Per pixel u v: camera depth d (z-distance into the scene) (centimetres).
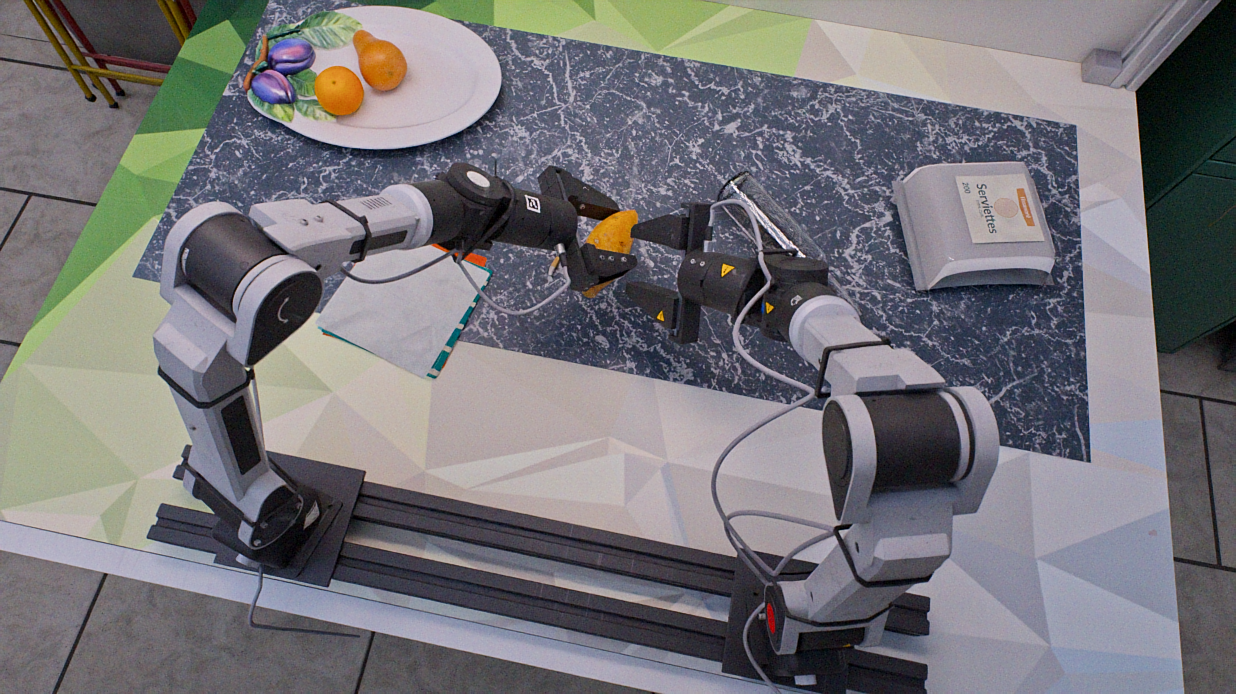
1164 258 156.2
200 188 107.0
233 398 59.2
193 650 163.5
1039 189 109.8
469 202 73.4
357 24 115.6
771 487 92.7
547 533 86.5
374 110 111.5
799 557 89.6
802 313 63.3
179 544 84.9
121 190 106.9
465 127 108.8
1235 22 126.5
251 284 52.2
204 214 54.4
